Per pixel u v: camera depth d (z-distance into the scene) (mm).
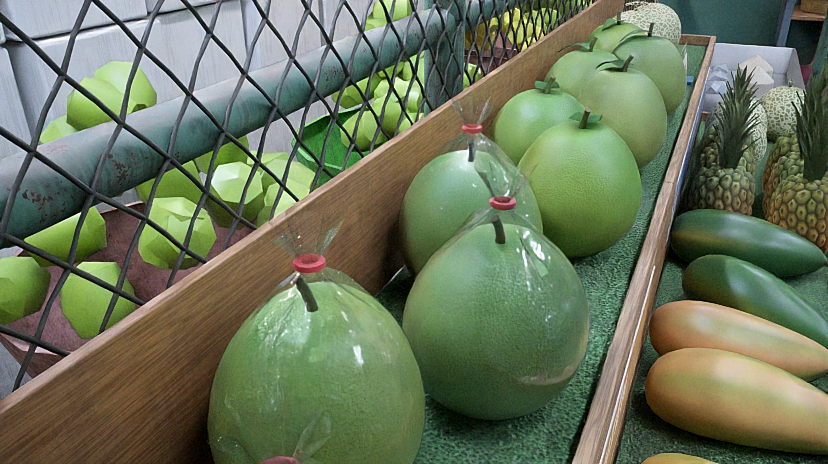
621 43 1279
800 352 898
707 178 1261
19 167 397
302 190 1138
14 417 350
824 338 952
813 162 1188
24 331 1207
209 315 480
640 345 897
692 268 1078
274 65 622
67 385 377
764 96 1830
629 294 688
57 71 389
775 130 1807
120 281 462
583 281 765
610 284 759
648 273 745
